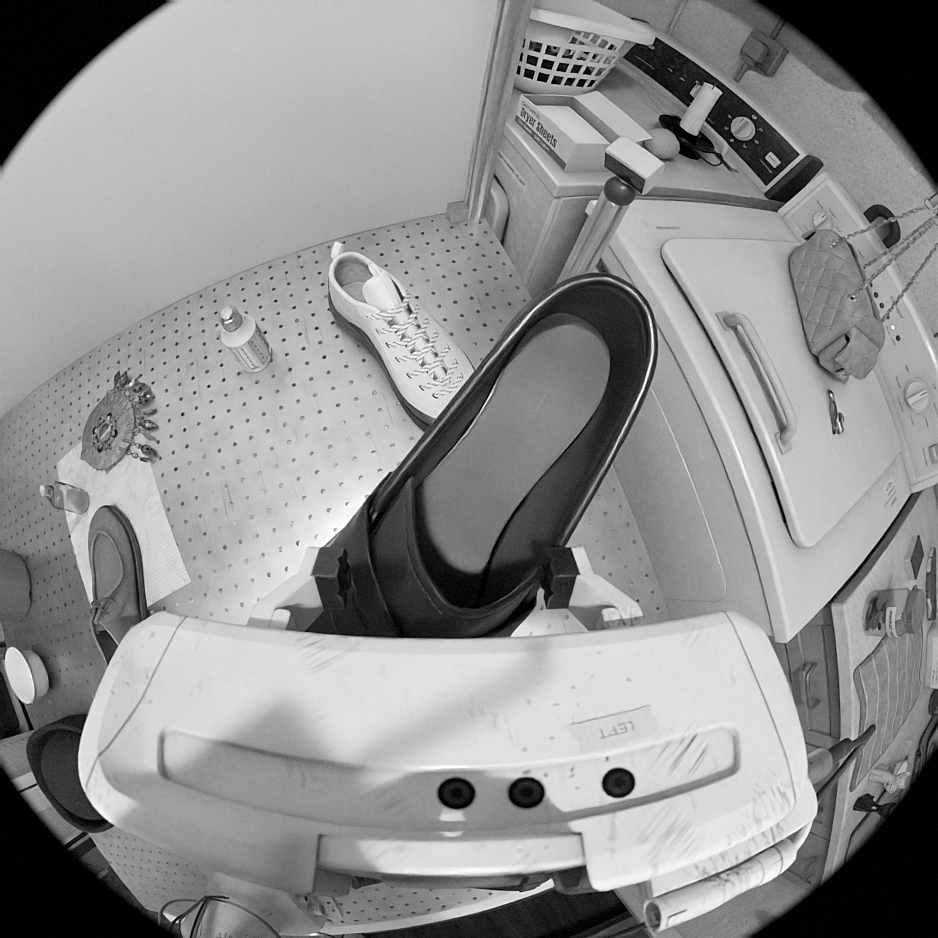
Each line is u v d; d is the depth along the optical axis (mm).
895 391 497
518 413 204
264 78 272
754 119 534
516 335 151
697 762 71
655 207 536
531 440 206
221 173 374
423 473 206
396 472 163
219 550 473
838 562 429
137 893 262
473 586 212
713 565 544
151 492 477
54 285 345
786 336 480
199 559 467
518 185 630
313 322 558
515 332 151
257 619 114
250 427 514
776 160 546
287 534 489
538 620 496
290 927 253
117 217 333
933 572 463
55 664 382
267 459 507
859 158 423
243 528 484
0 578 325
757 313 480
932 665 397
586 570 140
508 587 191
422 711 86
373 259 593
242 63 238
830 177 458
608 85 665
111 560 405
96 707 63
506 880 54
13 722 521
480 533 212
